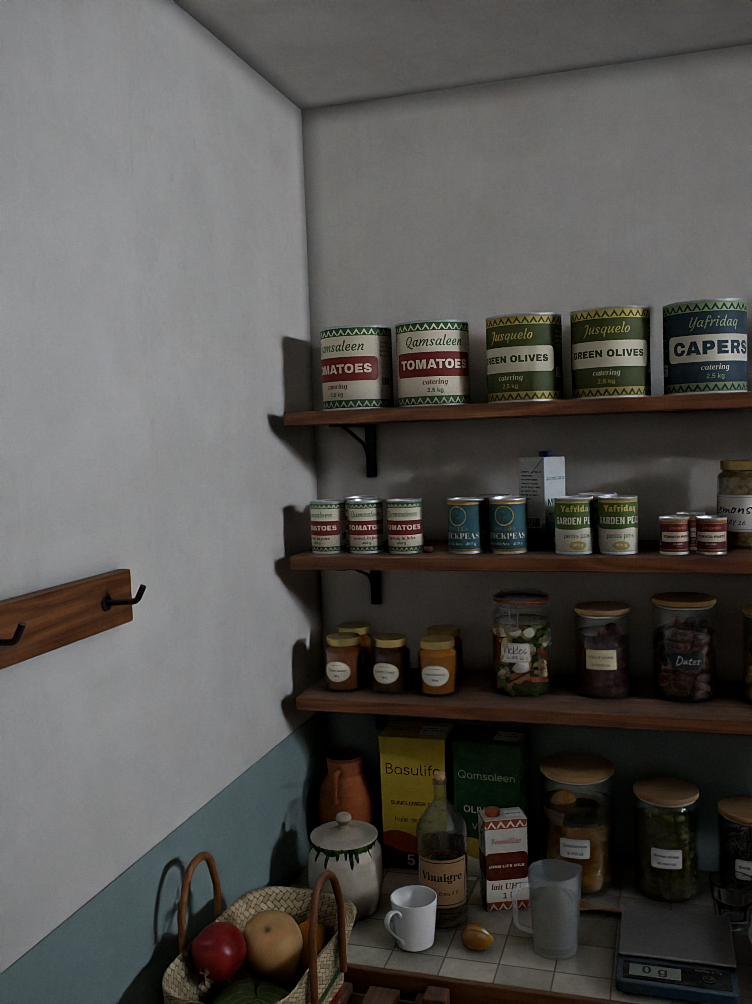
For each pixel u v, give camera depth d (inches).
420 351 74.45
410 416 72.65
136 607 57.36
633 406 67.70
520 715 71.99
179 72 63.39
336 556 75.48
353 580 86.88
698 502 77.39
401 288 83.32
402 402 76.16
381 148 82.83
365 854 73.08
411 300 83.14
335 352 76.54
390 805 81.54
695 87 74.92
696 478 77.28
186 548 63.43
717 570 66.84
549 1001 62.85
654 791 75.31
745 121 74.05
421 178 82.00
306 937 62.19
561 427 80.18
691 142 75.33
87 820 52.26
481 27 68.65
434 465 83.73
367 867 72.83
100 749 53.54
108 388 54.80
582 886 75.40
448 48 72.20
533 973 65.33
